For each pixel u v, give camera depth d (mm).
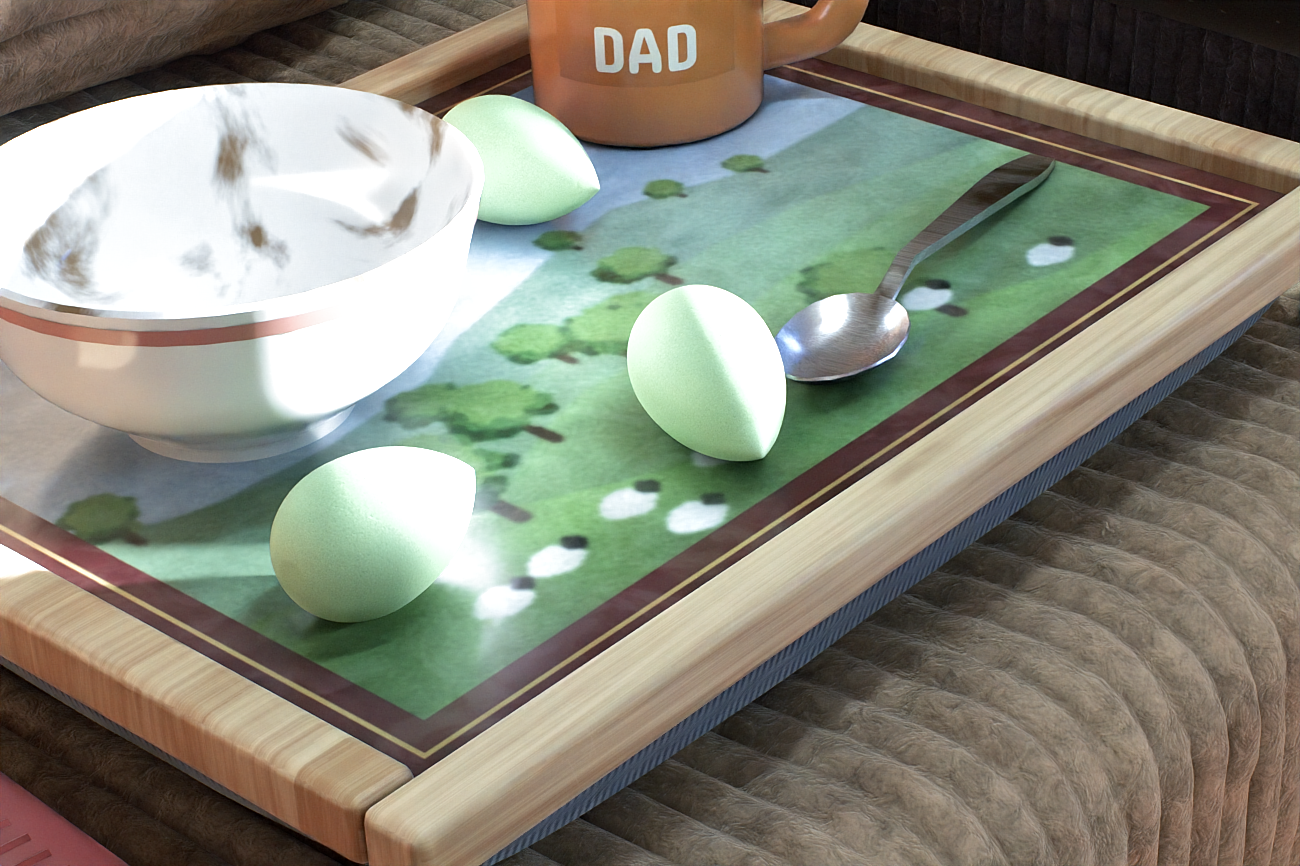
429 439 751
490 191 844
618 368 782
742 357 716
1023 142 905
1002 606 754
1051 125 915
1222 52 1087
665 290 823
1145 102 905
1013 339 787
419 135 780
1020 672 729
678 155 907
